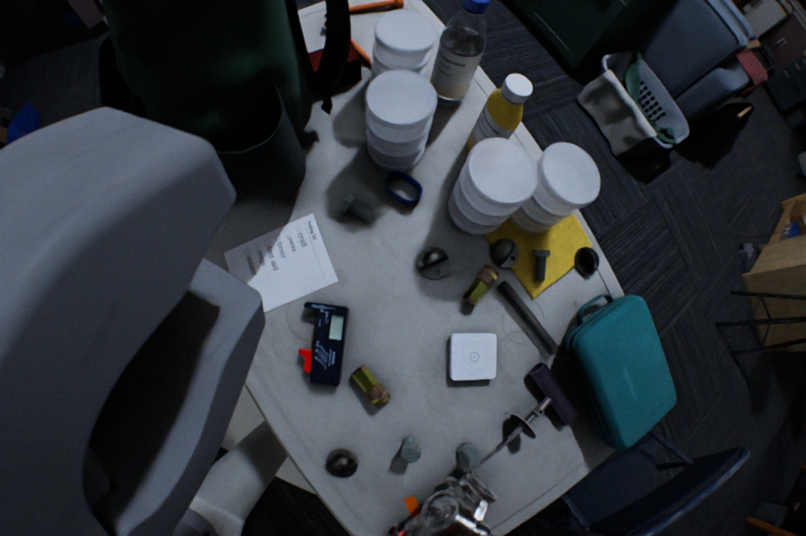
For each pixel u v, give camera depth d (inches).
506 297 18.18
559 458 17.60
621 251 53.65
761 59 78.87
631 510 20.38
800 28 56.50
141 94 8.60
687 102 48.57
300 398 16.08
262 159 11.80
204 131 10.78
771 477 54.08
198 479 2.50
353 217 18.04
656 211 56.66
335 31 13.38
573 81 58.57
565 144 55.25
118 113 2.10
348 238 17.82
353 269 17.60
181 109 9.60
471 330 18.05
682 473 22.52
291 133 12.78
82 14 34.50
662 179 58.43
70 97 40.95
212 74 9.37
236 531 14.85
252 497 20.72
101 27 42.31
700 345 54.06
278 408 15.82
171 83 8.40
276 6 9.21
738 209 62.84
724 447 51.97
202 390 2.72
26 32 37.68
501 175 19.81
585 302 19.38
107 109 2.15
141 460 2.08
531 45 58.58
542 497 17.04
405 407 16.86
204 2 6.96
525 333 18.49
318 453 15.71
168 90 8.57
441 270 18.19
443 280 18.25
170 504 2.01
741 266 59.94
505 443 16.06
